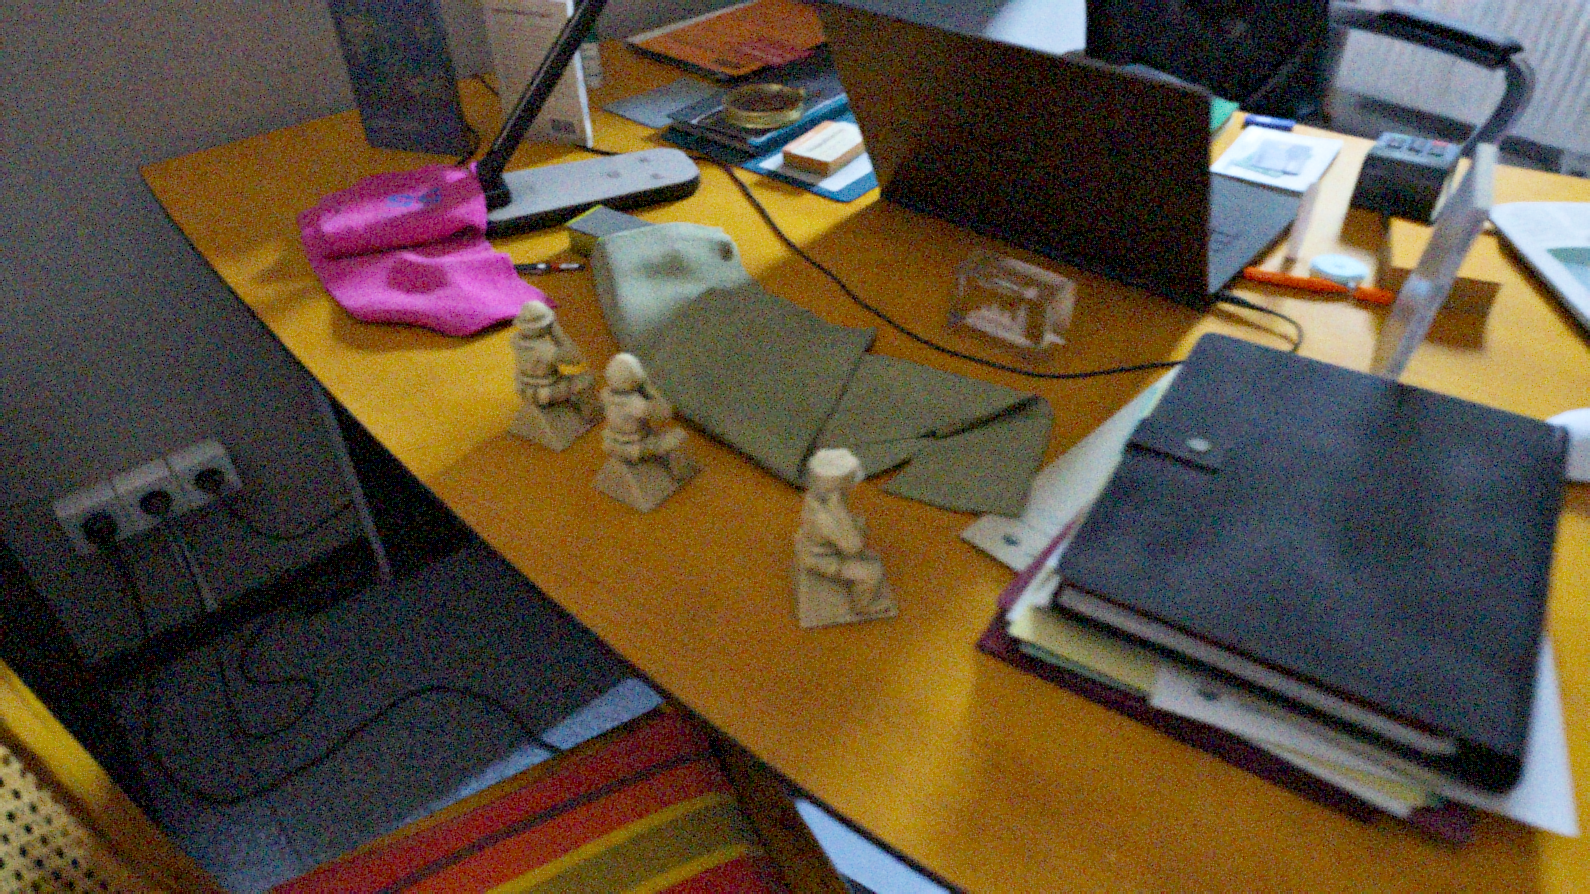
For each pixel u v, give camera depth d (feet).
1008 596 2.251
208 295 4.654
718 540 2.463
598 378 2.984
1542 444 2.327
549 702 5.101
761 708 2.089
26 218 4.073
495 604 5.605
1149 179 2.878
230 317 4.762
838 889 2.792
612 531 2.493
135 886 2.463
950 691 2.114
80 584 4.885
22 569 4.537
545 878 2.670
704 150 4.182
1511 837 1.848
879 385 2.886
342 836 4.564
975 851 1.844
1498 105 5.715
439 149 4.199
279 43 4.367
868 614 2.252
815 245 3.573
